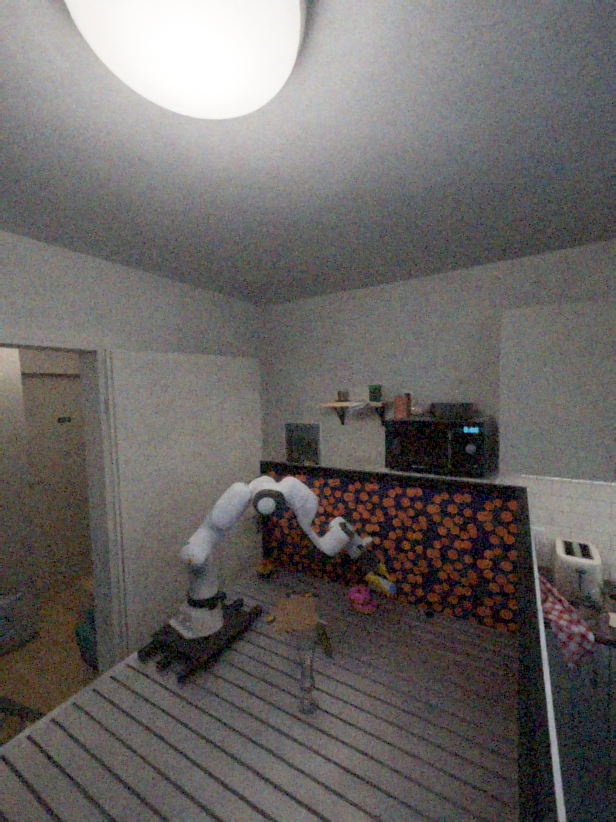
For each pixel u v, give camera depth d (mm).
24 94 762
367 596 1560
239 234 1442
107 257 1656
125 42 570
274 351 2663
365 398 2296
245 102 698
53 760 985
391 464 1839
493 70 729
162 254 1632
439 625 1472
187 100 682
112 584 1731
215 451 2085
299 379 2560
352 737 1014
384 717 1072
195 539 1361
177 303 2034
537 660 506
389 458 1842
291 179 1076
